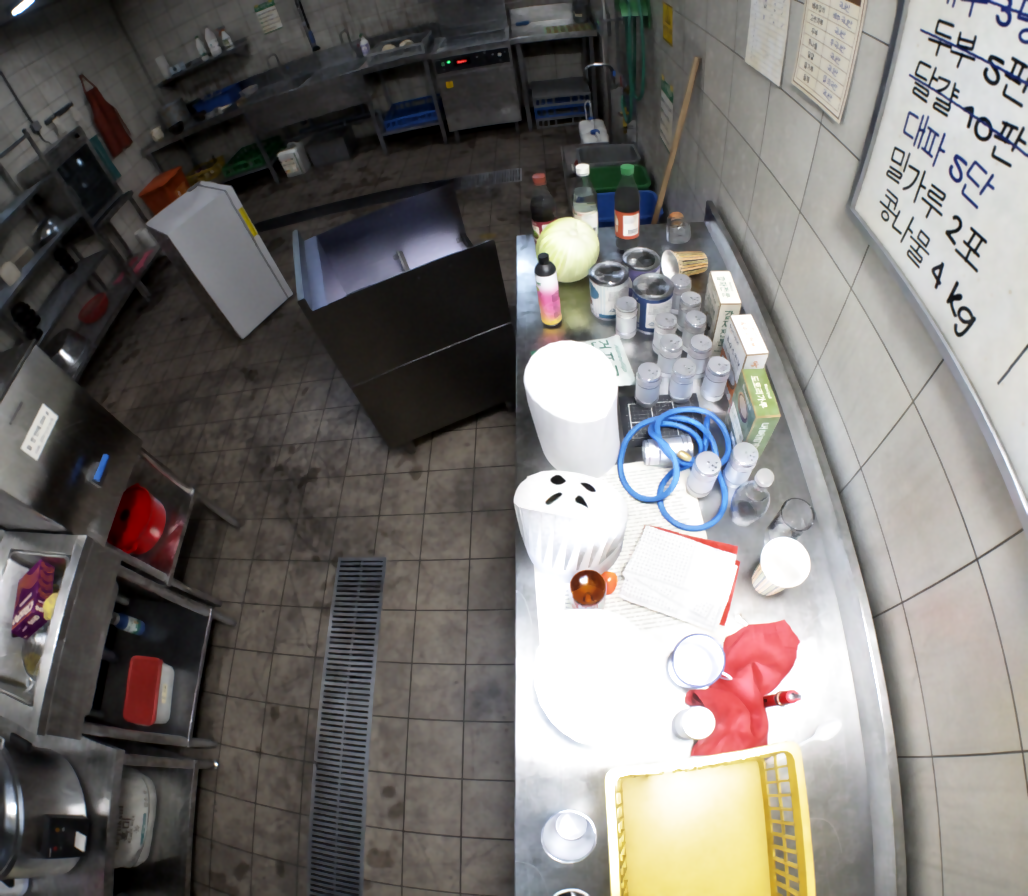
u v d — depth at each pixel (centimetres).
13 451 97.2
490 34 336.3
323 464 218.8
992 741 37.6
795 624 77.6
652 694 57.3
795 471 93.7
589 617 65.9
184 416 253.9
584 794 68.5
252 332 284.3
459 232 184.0
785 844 53.3
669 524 92.3
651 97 194.5
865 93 54.4
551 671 60.6
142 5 280.8
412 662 165.2
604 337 120.9
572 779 70.2
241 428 240.2
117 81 307.0
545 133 377.5
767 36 77.9
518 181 333.1
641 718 55.9
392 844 130.1
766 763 65.6
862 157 58.7
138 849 110.7
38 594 105.4
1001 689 38.2
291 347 268.6
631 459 101.3
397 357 162.9
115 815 94.9
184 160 421.8
